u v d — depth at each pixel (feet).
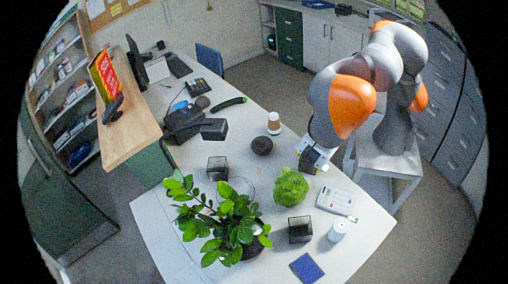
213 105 4.401
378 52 1.563
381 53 1.553
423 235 4.194
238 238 1.674
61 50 4.077
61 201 3.558
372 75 1.615
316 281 2.194
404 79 2.275
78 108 6.456
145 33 6.740
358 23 5.919
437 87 4.175
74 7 3.206
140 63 4.111
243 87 8.915
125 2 5.298
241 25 9.021
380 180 4.669
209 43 8.730
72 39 4.618
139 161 2.865
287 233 2.650
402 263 3.908
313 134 1.881
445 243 3.707
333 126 1.629
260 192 3.071
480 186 3.166
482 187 2.987
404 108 3.192
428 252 3.805
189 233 1.757
